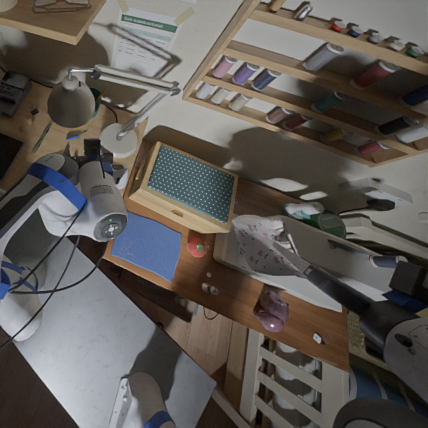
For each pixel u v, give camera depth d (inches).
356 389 24.00
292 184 29.47
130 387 25.05
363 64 14.08
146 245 28.33
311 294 22.57
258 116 21.37
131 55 23.46
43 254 34.35
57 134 29.81
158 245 28.29
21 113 31.71
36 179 12.91
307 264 11.70
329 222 26.96
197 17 17.21
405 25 11.27
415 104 13.27
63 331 29.45
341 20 12.78
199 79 20.00
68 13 17.36
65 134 29.78
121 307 30.68
